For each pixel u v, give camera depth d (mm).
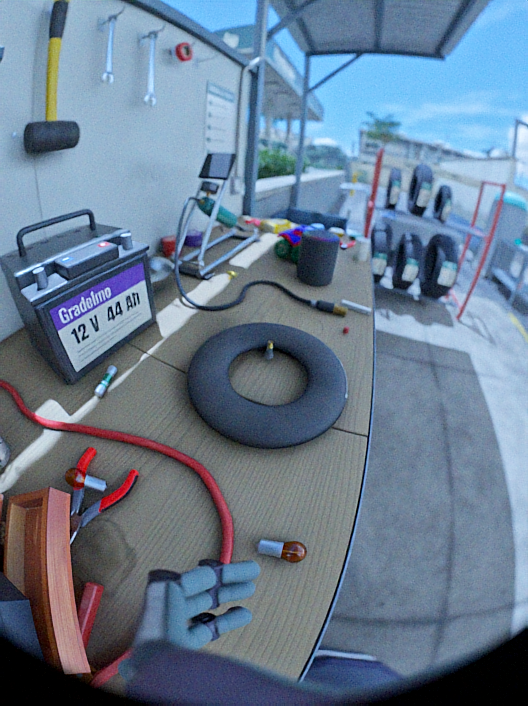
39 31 207
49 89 262
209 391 292
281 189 1875
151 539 141
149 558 122
